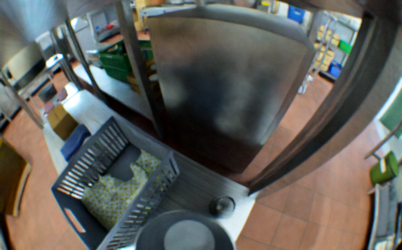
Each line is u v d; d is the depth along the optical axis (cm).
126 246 33.7
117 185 50.0
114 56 84.2
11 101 103.5
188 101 52.8
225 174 74.7
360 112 9.0
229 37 27.9
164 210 46.6
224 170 76.3
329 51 114.1
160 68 48.1
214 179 54.5
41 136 93.0
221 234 29.7
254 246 46.9
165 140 90.8
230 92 39.1
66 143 63.5
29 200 48.9
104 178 50.3
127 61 84.9
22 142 86.1
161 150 44.2
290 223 51.0
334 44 102.8
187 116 60.4
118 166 57.3
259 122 40.3
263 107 35.9
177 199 49.6
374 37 5.3
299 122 95.4
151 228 29.1
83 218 32.0
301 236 44.0
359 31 9.2
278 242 45.5
